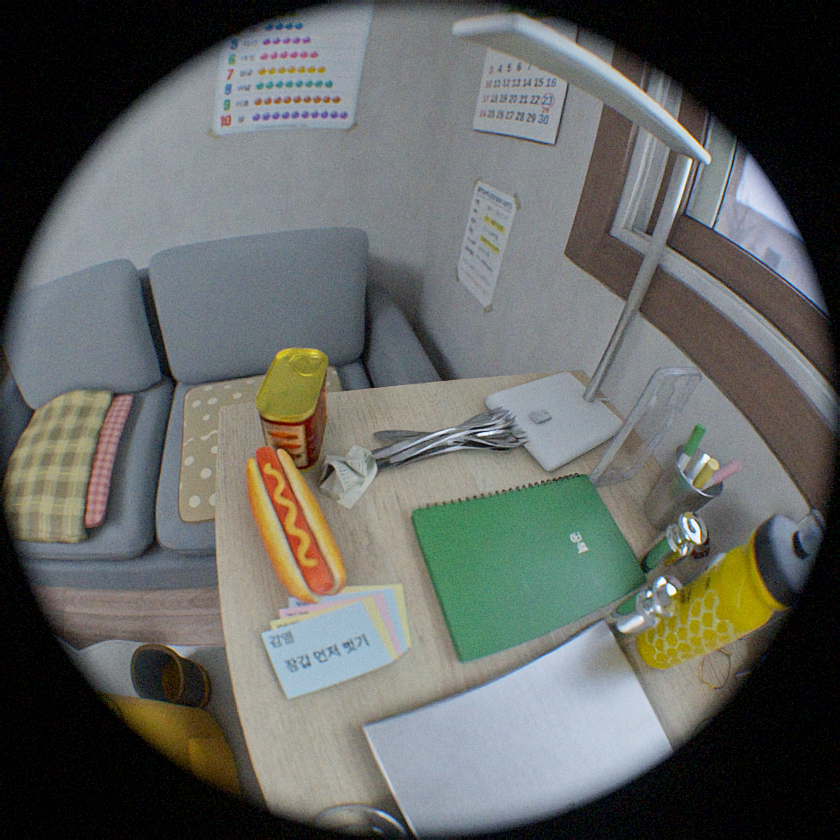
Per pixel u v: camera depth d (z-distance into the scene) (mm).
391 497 364
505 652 261
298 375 353
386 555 318
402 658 251
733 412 349
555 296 667
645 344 484
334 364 1059
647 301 446
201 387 897
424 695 229
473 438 411
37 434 621
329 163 922
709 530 388
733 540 345
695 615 199
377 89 782
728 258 348
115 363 771
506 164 709
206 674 368
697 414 408
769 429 285
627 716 195
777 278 279
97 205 688
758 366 293
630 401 530
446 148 954
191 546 665
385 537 331
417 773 166
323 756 179
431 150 978
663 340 449
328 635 251
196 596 852
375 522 341
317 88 728
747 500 328
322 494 354
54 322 607
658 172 407
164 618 772
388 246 1190
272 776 156
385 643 254
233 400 863
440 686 236
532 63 153
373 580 298
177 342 826
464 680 241
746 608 156
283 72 655
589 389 480
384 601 282
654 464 447
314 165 912
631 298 384
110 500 636
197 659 392
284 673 221
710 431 388
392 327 1035
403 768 168
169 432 830
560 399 485
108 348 734
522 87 550
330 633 253
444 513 345
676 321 405
